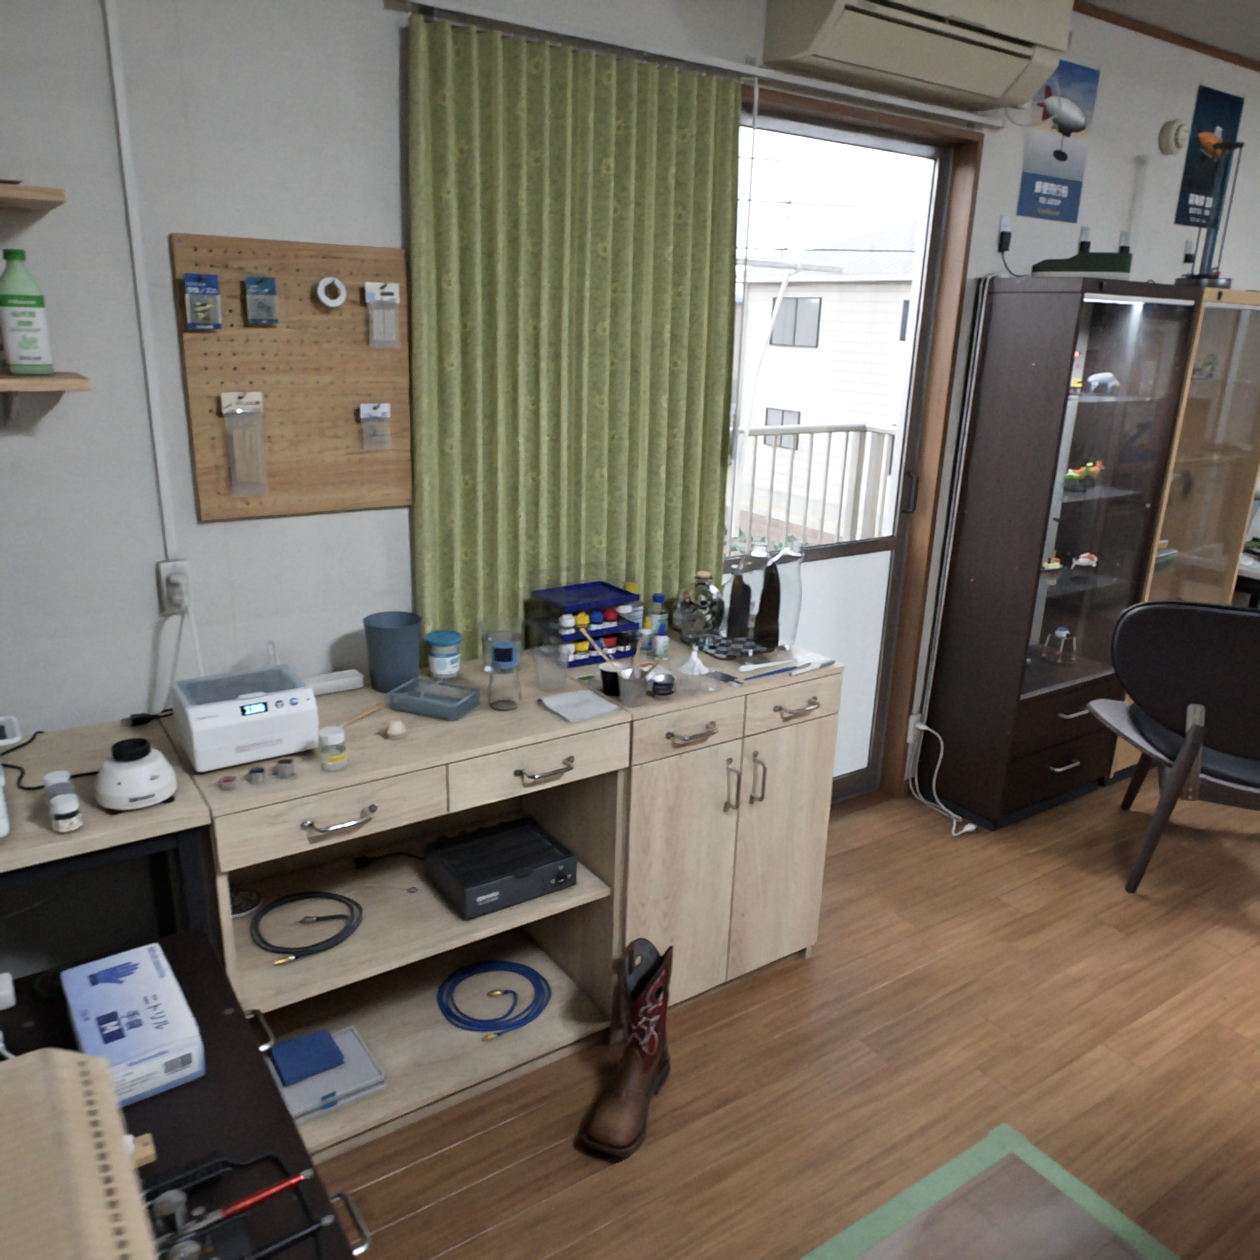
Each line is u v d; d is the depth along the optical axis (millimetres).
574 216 2113
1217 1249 1741
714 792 2124
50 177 1616
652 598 2400
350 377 1952
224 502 1883
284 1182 958
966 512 3050
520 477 2168
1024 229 2970
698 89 2200
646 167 2154
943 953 2539
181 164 1714
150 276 1733
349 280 1902
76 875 1864
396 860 2146
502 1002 2202
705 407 2440
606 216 2126
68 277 1666
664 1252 1700
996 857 3011
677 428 2383
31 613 1769
